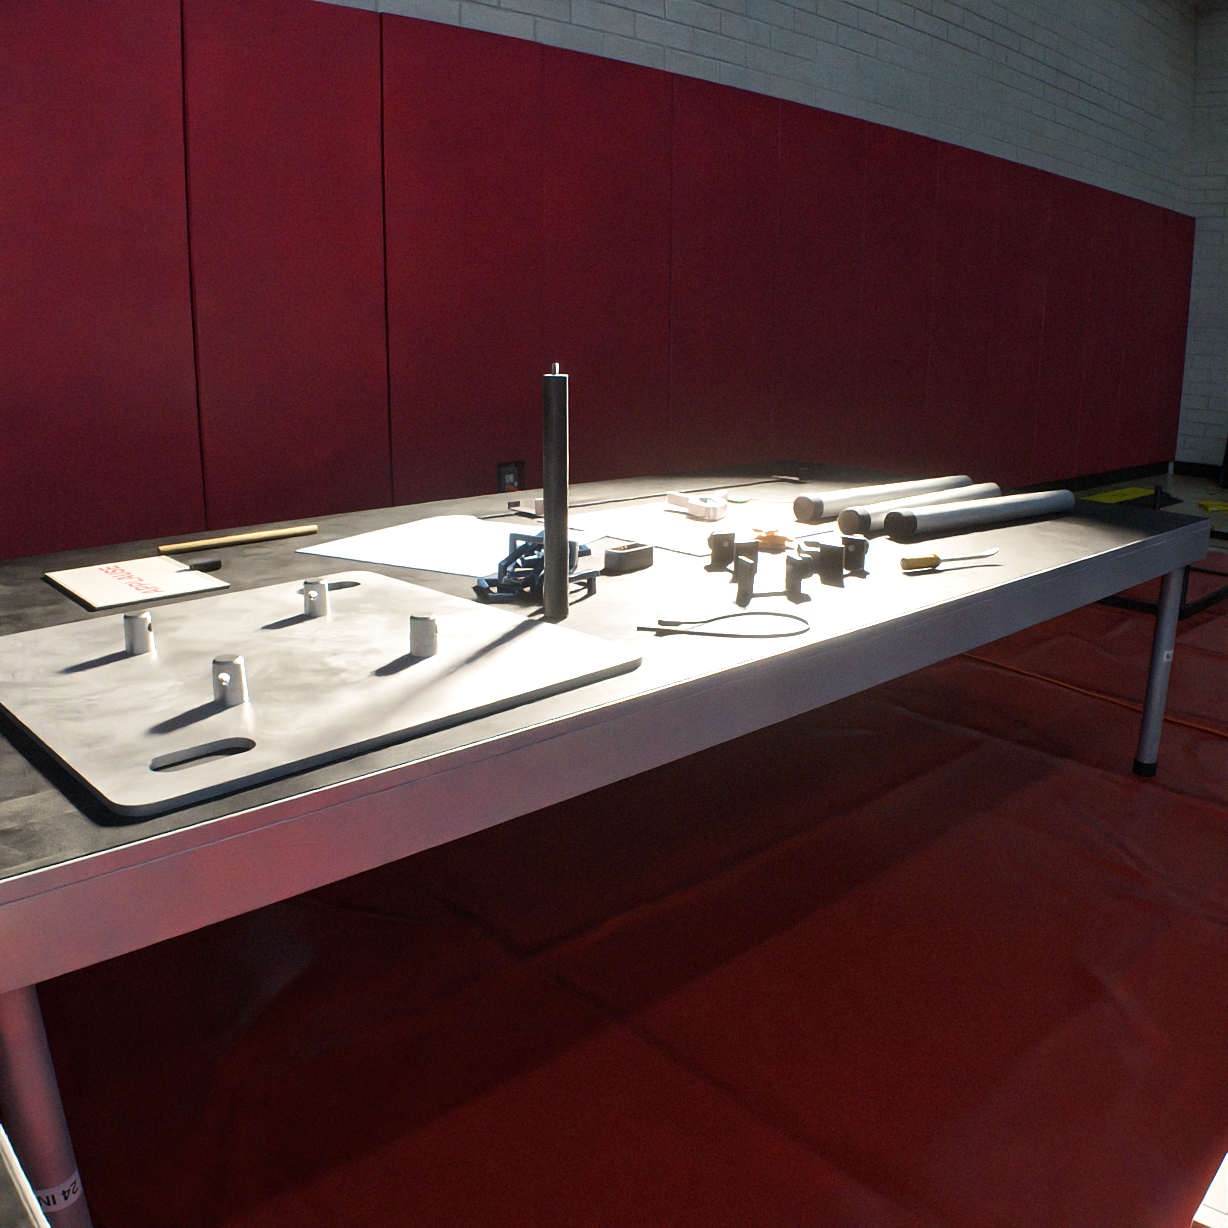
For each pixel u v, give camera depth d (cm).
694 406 423.4
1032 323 595.2
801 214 444.1
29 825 80.9
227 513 304.1
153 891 80.4
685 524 206.9
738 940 177.1
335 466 324.5
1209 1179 120.1
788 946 175.2
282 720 101.7
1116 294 665.6
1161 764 247.4
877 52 467.2
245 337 296.9
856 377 492.4
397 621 136.1
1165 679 234.3
